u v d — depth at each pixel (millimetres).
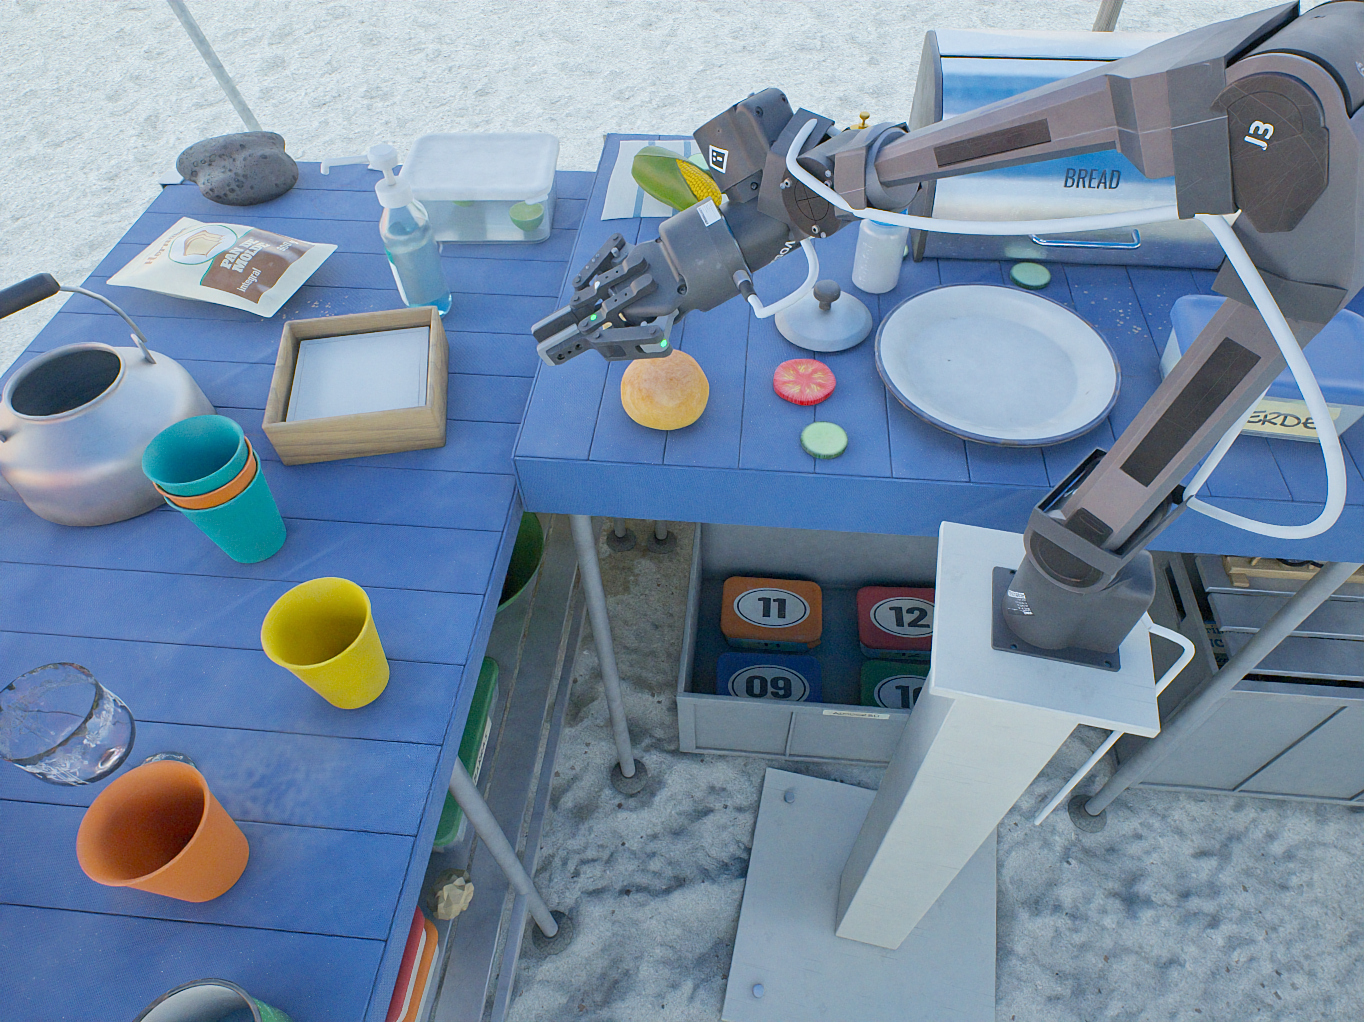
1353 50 335
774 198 605
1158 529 552
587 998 1352
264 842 657
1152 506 509
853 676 1677
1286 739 1351
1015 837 1498
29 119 3172
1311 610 957
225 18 3713
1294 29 350
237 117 3159
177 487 714
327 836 659
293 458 892
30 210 2788
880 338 887
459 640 766
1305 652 1137
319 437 875
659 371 816
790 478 810
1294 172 346
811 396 859
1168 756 1437
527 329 1035
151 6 3805
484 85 3290
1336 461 389
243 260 1039
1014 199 954
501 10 3725
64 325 1052
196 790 619
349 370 934
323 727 716
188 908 628
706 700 1412
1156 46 406
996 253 994
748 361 904
